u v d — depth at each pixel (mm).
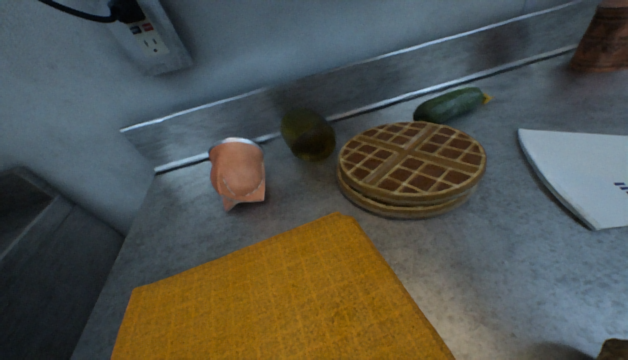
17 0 307
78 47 352
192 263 275
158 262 286
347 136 435
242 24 386
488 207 256
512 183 276
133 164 488
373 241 251
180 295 231
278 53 428
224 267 247
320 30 422
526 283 193
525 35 503
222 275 240
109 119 423
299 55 439
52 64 356
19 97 371
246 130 473
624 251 197
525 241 220
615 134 305
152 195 407
